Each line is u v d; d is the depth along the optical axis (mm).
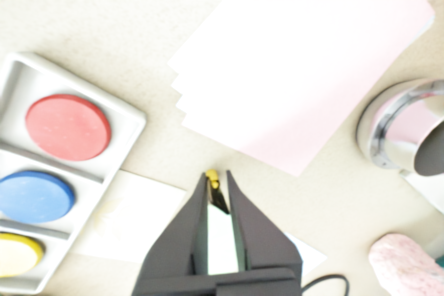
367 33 129
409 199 228
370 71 141
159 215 165
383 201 221
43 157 122
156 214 163
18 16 96
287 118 145
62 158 119
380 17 126
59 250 156
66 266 170
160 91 123
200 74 120
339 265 265
